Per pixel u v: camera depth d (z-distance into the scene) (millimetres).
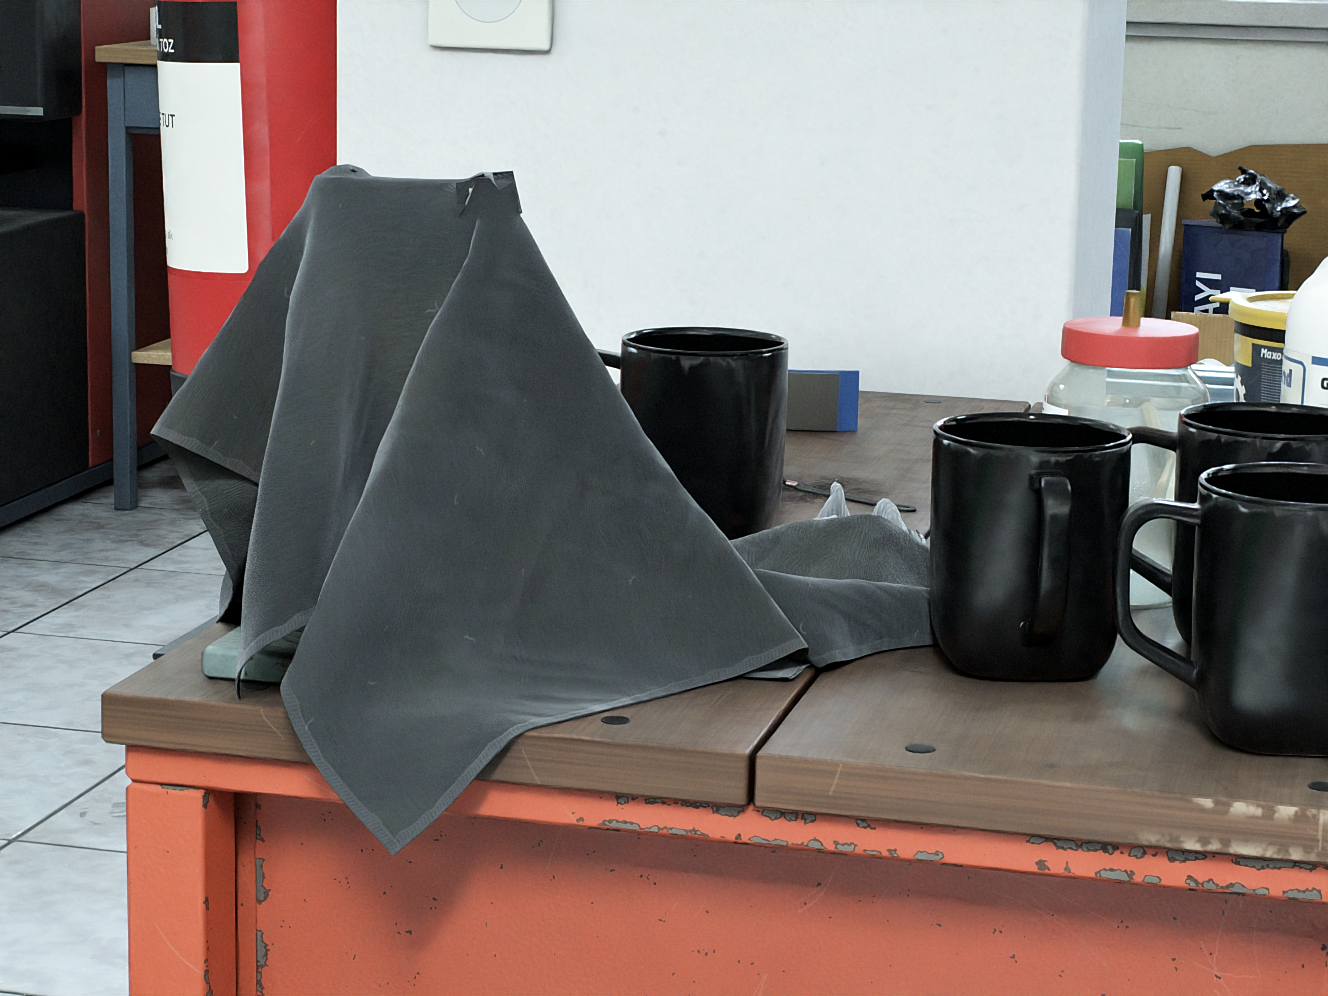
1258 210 4731
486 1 1945
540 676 1184
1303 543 1101
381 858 1222
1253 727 1121
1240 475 1169
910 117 1901
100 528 4661
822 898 1177
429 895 1220
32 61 4625
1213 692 1128
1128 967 1152
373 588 1153
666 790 1132
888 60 1897
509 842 1206
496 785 1158
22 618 4098
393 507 1153
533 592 1193
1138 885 1144
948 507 1217
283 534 1157
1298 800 1078
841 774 1113
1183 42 4734
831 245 1930
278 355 1213
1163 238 4705
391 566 1155
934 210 1909
